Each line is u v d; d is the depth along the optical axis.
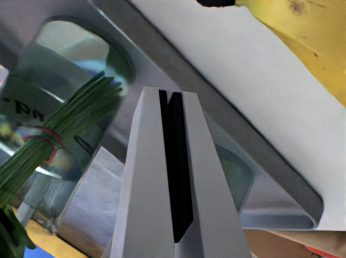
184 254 0.115
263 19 0.263
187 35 0.354
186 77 0.373
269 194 0.492
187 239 0.114
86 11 0.373
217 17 0.328
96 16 0.373
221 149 0.459
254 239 0.828
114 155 0.517
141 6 0.349
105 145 0.512
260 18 0.265
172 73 0.366
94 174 3.403
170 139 0.125
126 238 0.102
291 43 0.266
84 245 5.119
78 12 0.378
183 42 0.362
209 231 0.107
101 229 4.404
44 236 5.137
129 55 0.397
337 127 0.370
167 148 0.118
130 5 0.348
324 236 0.579
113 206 3.780
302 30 0.253
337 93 0.282
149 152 0.114
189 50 0.367
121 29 0.342
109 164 3.160
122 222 0.110
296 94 0.359
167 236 0.104
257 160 0.413
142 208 0.107
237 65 0.359
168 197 0.109
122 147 0.522
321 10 0.247
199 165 0.115
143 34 0.352
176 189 0.117
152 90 0.124
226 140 0.443
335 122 0.366
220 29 0.336
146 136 0.116
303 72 0.337
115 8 0.340
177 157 0.119
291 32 0.255
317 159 0.415
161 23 0.355
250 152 0.409
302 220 0.484
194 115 0.123
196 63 0.376
